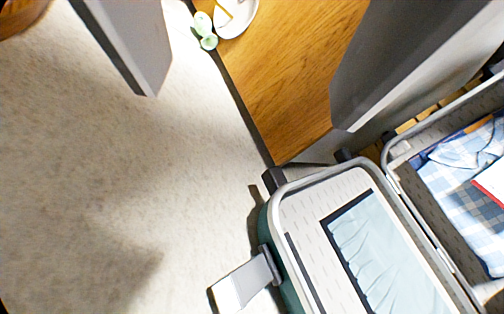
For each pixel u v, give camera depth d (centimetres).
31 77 18.5
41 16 22.6
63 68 21.3
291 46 40.9
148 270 17.4
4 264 11.9
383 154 46.6
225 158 34.7
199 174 28.1
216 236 24.7
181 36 47.3
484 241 41.7
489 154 42.8
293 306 24.1
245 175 36.5
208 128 35.6
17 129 15.8
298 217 30.0
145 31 5.7
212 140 34.6
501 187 39.5
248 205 32.6
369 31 5.5
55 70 20.6
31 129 16.5
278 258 25.0
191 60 44.6
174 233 20.9
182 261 20.0
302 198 32.4
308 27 39.0
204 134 33.8
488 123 43.3
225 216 27.6
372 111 6.1
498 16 32.0
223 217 27.2
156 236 19.4
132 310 15.2
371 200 42.0
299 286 22.6
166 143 26.6
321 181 40.8
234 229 27.5
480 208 43.0
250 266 23.1
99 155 19.4
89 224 16.1
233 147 38.5
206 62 50.1
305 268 26.2
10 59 17.9
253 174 38.7
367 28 5.7
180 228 21.7
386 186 45.3
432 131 51.1
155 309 16.3
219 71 53.3
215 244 23.9
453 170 45.7
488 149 42.9
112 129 21.8
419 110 73.9
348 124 6.9
